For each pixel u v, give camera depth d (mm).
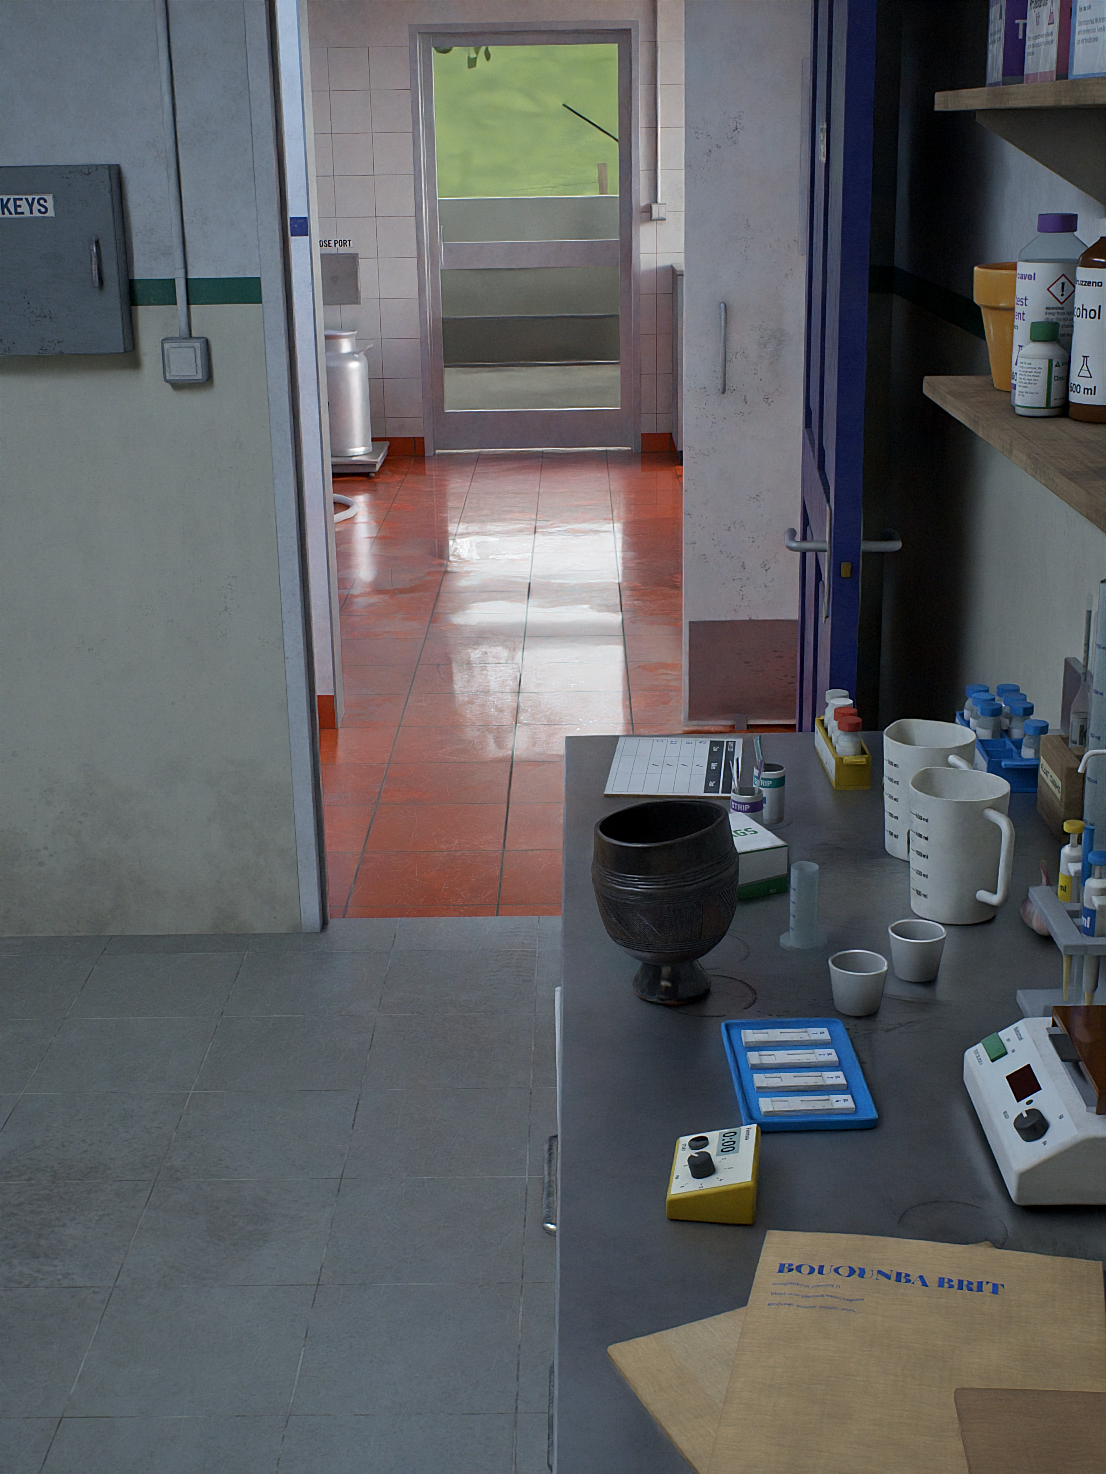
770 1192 1342
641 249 9646
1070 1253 1264
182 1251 2911
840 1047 1542
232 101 3557
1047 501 2467
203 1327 2725
